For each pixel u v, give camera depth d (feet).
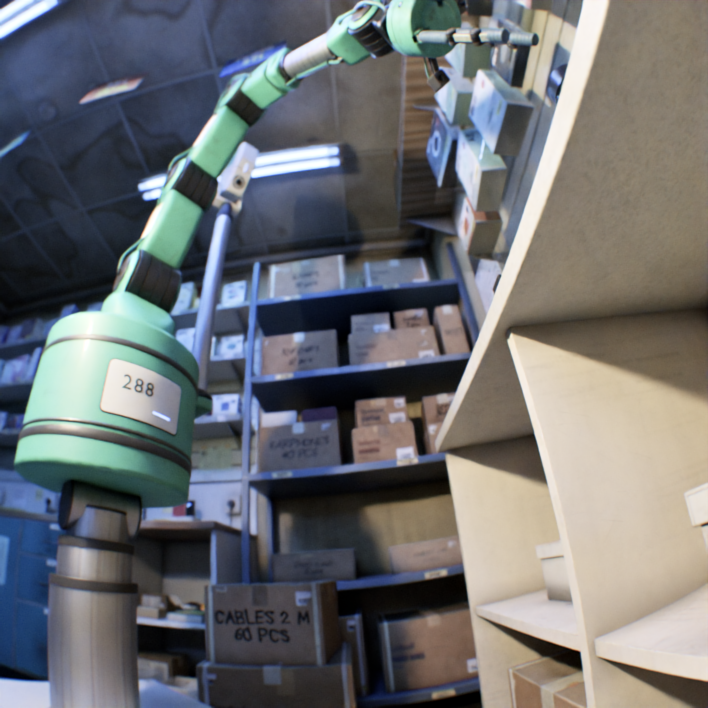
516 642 2.201
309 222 8.065
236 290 7.081
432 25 1.348
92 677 1.191
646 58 0.594
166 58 4.660
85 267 8.002
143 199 6.214
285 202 7.533
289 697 2.523
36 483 1.753
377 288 6.259
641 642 0.728
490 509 2.711
